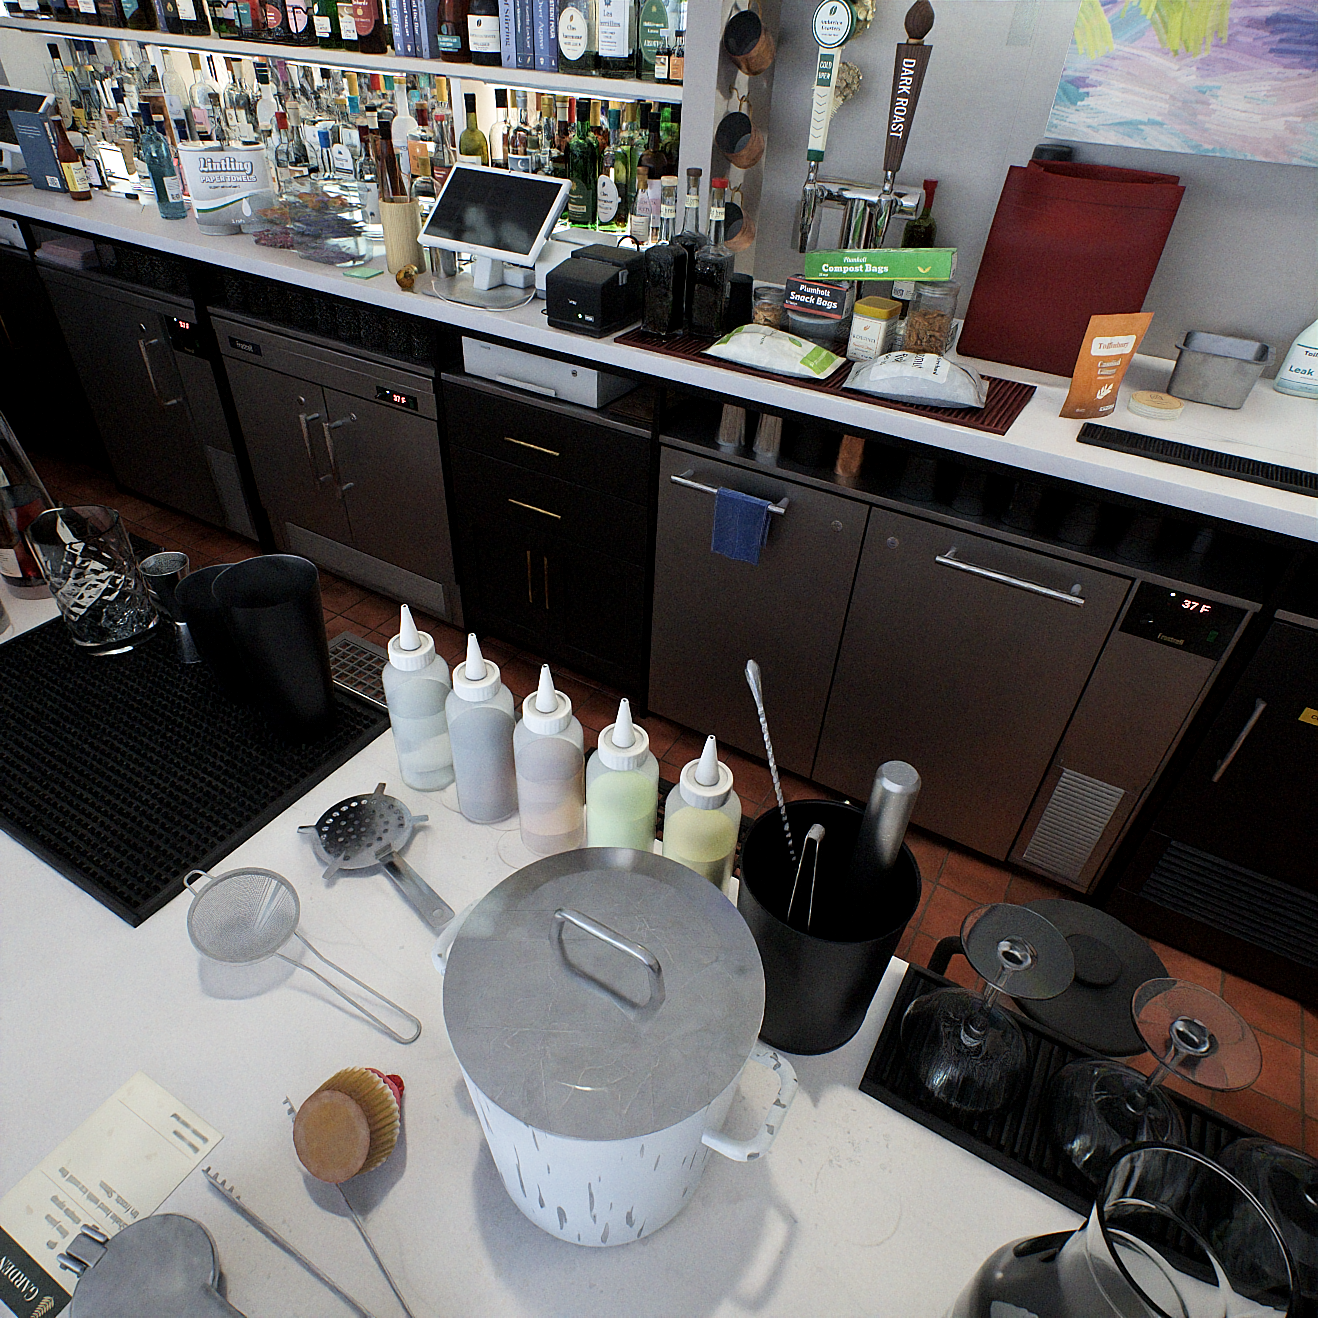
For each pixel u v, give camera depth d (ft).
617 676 8.212
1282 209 5.706
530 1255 1.793
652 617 7.567
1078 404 5.417
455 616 9.124
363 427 8.248
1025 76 6.040
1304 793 5.417
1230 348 5.879
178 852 2.551
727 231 7.031
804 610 6.680
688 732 8.218
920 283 5.611
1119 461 4.999
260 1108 2.002
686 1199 1.830
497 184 6.918
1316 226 5.663
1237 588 5.108
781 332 5.915
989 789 6.651
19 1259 1.753
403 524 8.700
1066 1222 1.879
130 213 8.867
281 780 2.770
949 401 5.392
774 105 6.961
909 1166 1.956
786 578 6.612
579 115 7.052
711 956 1.629
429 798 2.770
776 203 7.345
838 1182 1.925
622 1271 1.777
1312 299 5.863
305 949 2.329
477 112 7.846
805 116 6.886
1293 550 4.810
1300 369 5.843
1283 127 5.398
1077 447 5.133
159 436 10.230
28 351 10.787
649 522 7.027
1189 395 5.775
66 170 9.038
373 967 2.295
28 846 2.527
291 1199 1.858
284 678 2.693
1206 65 5.433
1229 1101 5.644
